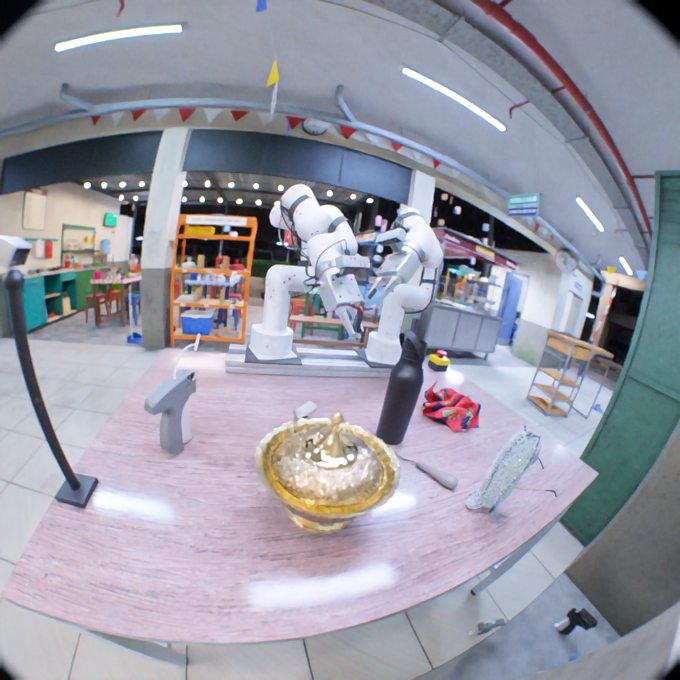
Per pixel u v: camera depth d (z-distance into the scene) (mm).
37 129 958
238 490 352
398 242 564
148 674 225
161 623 125
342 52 1080
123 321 2982
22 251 122
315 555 268
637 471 612
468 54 833
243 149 2098
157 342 2529
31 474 620
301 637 160
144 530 225
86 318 2841
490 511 344
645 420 631
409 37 828
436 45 842
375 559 270
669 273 511
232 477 375
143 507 258
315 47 1035
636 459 635
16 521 386
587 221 2481
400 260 579
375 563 264
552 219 3107
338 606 199
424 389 856
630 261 2771
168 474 335
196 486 333
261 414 574
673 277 493
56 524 159
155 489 297
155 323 2453
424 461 493
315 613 187
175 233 2414
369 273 5169
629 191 1276
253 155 2158
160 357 738
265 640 145
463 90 1235
